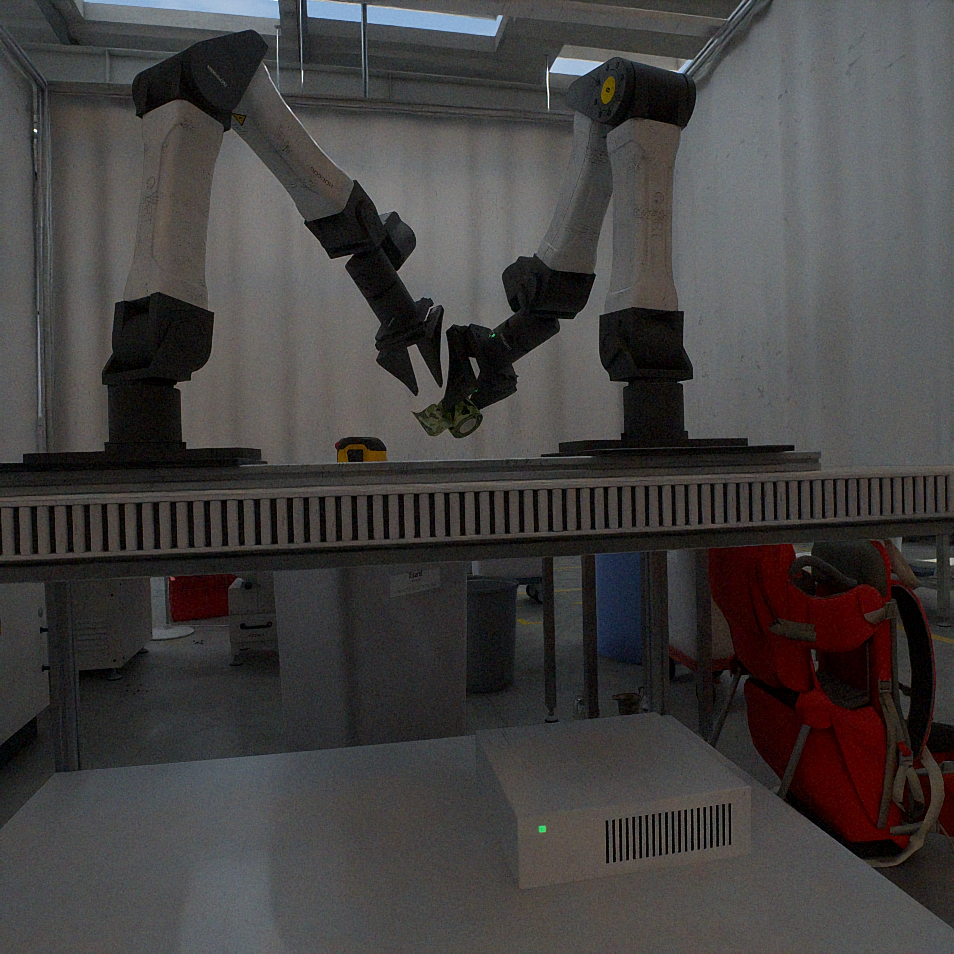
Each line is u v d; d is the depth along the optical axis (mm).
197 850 1033
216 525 520
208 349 651
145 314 624
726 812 974
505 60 4897
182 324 617
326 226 865
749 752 1864
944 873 1274
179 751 1975
